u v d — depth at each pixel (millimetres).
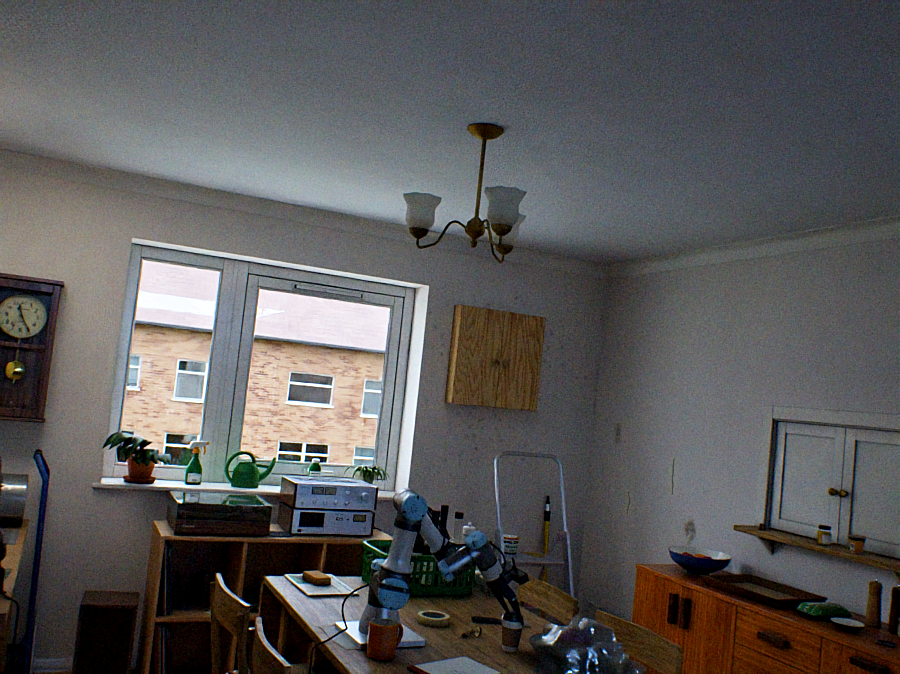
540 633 2514
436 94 2523
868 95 2191
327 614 2655
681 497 4377
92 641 3599
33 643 3531
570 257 5035
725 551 4046
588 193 3498
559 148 2928
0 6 2189
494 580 2413
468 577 3347
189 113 2958
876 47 1916
